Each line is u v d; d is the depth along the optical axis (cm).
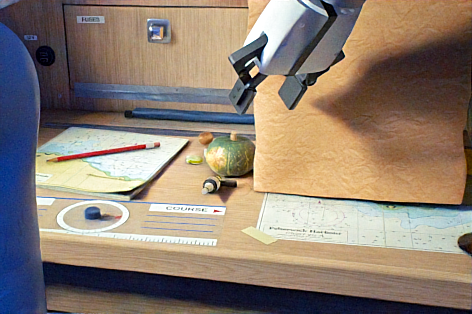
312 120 95.4
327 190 98.2
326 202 98.3
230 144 105.3
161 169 110.2
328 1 75.9
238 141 106.7
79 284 92.9
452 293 77.4
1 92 45.7
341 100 93.6
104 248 86.7
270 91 95.5
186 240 89.6
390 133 92.9
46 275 93.7
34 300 52.1
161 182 106.1
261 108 96.6
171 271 85.4
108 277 91.4
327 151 96.5
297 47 80.8
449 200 93.9
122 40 130.0
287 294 85.6
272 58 81.2
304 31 79.1
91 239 87.2
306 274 81.0
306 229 91.6
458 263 83.3
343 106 93.7
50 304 95.2
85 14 130.1
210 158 106.3
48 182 105.9
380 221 92.9
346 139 95.1
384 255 85.4
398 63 90.0
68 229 92.9
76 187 104.0
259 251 87.1
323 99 94.3
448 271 81.8
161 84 131.1
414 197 95.1
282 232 91.1
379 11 88.7
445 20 86.8
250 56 81.9
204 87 129.2
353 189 97.2
